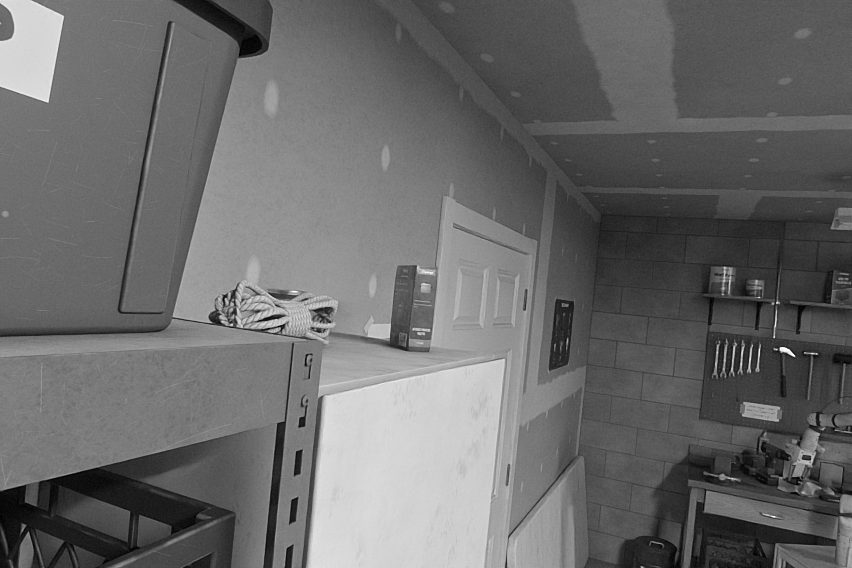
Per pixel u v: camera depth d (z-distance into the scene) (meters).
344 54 1.167
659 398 4.072
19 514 0.553
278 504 0.429
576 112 2.094
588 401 4.277
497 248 2.159
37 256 0.317
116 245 0.361
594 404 4.258
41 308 0.324
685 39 1.451
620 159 2.682
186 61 0.379
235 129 0.915
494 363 0.944
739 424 3.829
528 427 2.832
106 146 0.343
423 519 0.732
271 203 1.008
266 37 0.428
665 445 4.039
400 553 0.678
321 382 0.558
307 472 0.460
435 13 1.453
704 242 4.004
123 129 0.351
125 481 0.501
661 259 4.117
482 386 0.899
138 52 0.351
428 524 0.748
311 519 0.511
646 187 3.221
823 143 2.137
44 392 0.265
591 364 4.284
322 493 0.517
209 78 0.404
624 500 4.132
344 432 0.543
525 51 1.623
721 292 3.746
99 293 0.356
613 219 4.272
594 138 2.393
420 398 0.692
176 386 0.336
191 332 0.432
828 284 3.589
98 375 0.290
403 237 1.468
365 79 1.245
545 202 2.758
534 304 2.731
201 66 0.391
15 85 0.290
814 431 3.087
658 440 4.060
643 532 4.067
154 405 0.323
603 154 2.626
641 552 3.672
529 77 1.811
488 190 2.015
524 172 2.397
